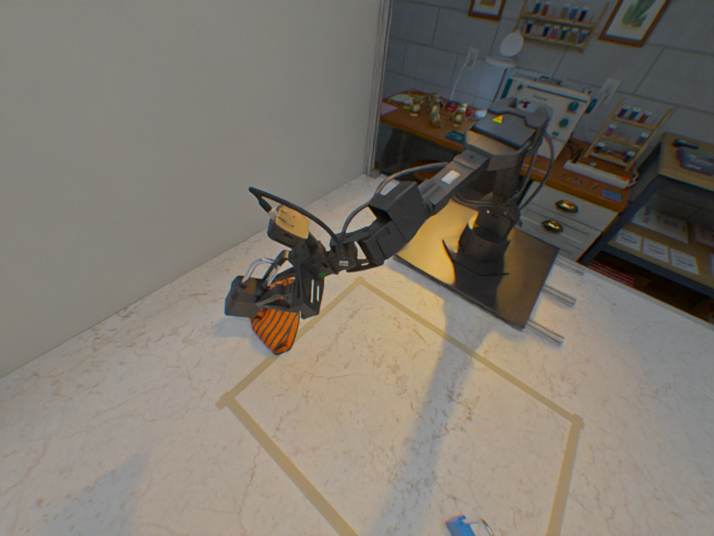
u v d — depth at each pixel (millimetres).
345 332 660
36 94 399
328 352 623
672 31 1345
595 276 866
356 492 463
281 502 447
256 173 752
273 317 648
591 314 759
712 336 743
